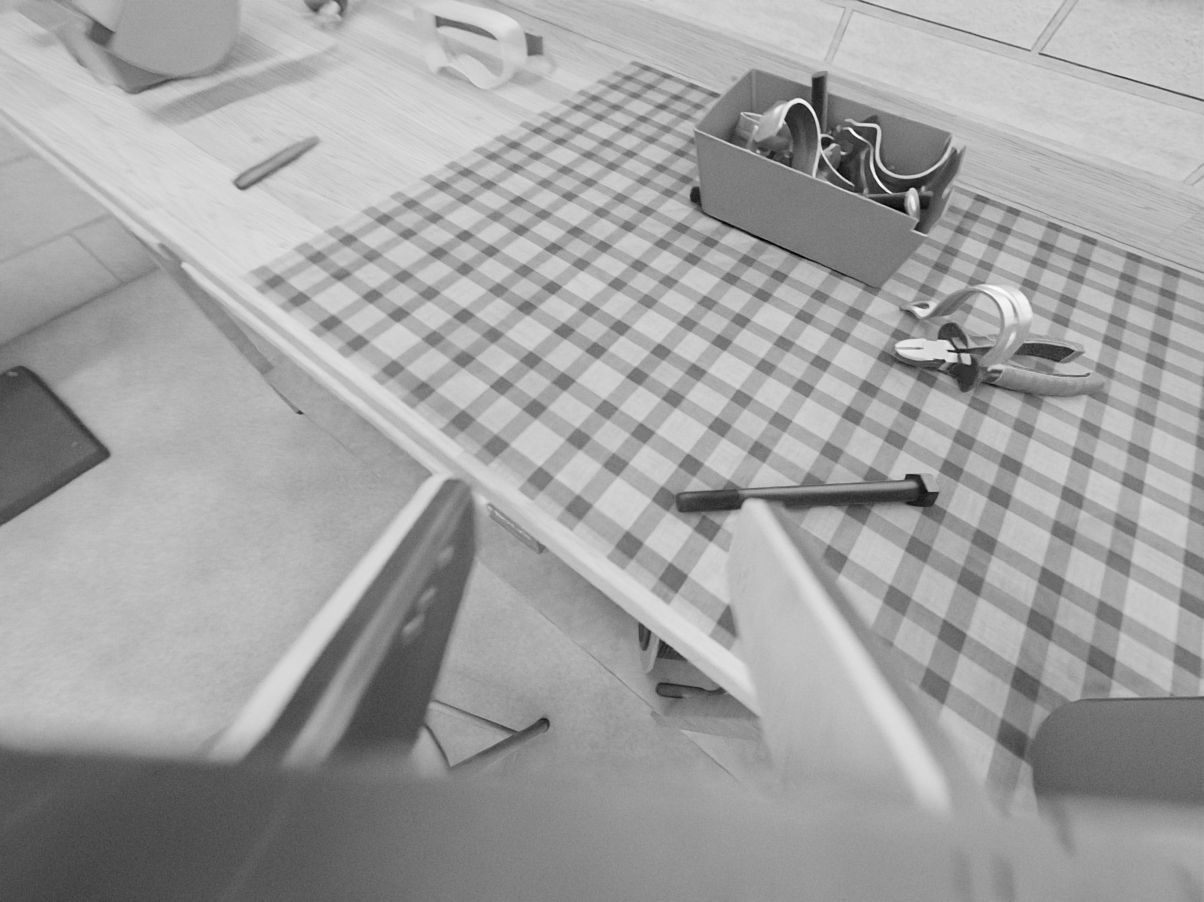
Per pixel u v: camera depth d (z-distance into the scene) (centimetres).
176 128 55.2
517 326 41.8
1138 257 51.3
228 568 117.7
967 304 46.2
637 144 58.3
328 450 135.8
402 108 60.1
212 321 106.4
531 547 101.7
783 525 8.5
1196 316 46.8
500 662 109.8
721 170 45.8
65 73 60.1
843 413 38.7
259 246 45.6
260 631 110.7
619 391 38.7
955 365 40.1
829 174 46.6
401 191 51.1
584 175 54.3
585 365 39.9
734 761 85.3
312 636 5.2
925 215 46.7
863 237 43.4
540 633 113.4
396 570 6.4
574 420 37.0
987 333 44.2
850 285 46.8
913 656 29.3
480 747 101.2
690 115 62.6
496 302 43.2
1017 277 48.6
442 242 47.1
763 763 85.4
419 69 65.6
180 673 105.6
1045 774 25.6
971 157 55.3
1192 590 32.4
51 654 106.5
